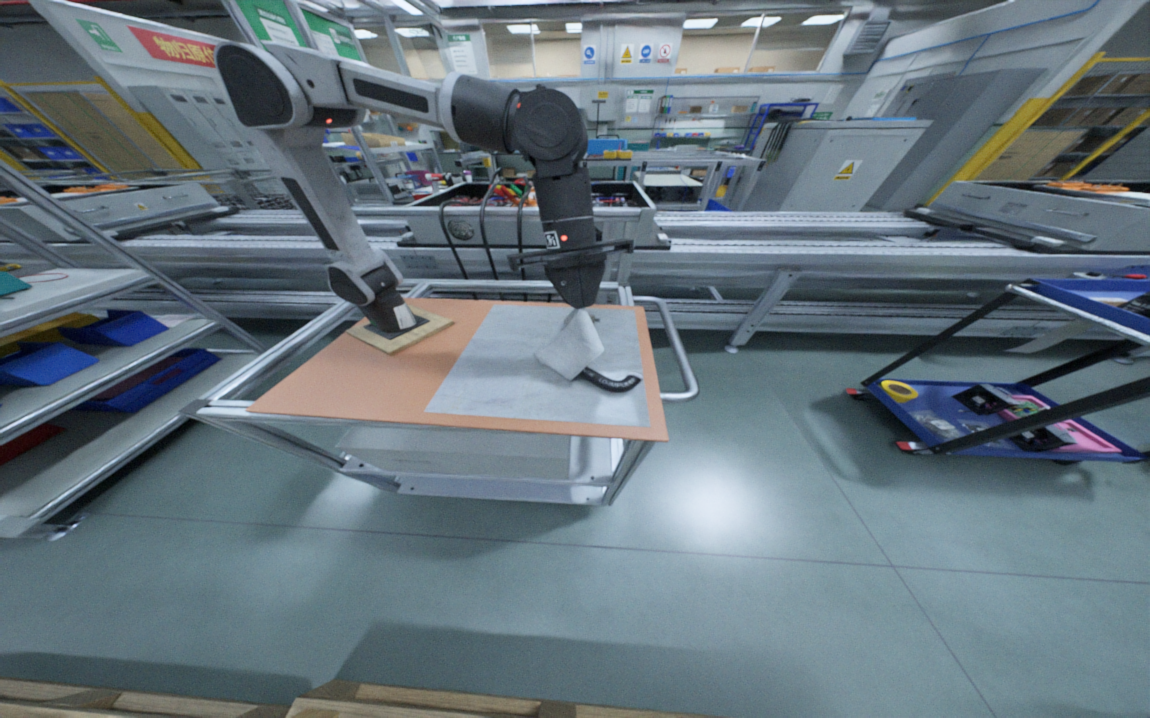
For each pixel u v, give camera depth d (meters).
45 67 5.878
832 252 1.231
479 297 1.701
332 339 1.807
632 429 0.381
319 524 0.955
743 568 0.849
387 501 1.012
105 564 0.871
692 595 0.801
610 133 6.244
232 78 0.241
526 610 0.779
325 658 0.711
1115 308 0.698
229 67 0.235
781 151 2.253
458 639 0.736
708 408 1.335
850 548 0.887
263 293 1.771
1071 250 1.124
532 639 0.735
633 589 0.813
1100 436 1.062
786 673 0.685
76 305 0.940
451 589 0.816
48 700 0.653
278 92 0.243
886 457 1.129
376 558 0.877
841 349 1.679
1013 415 1.131
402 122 6.294
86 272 1.048
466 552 0.888
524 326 0.581
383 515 0.975
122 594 0.814
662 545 0.898
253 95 0.249
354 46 2.055
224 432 1.252
